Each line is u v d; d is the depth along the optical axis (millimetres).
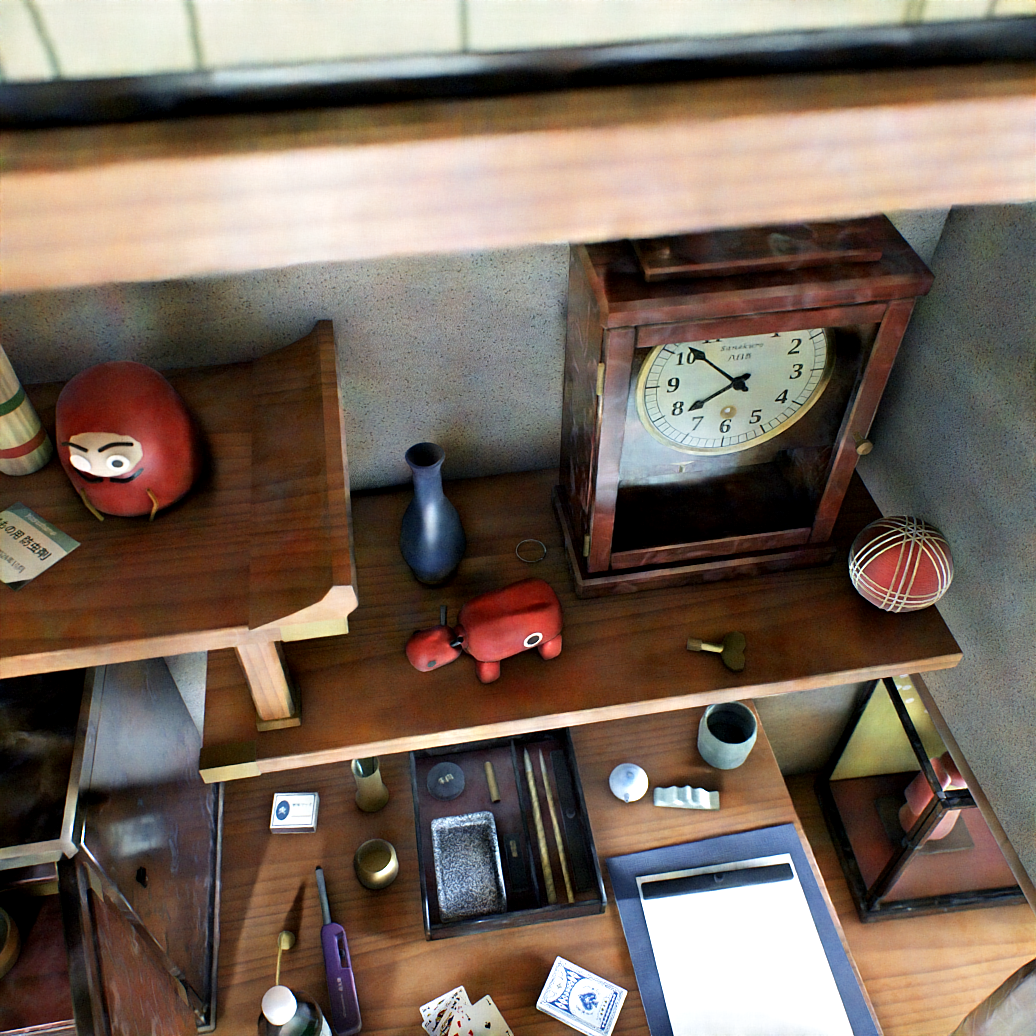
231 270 305
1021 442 821
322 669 859
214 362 865
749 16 301
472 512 989
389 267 826
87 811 834
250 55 283
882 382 780
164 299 811
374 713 829
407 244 310
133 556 711
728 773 1374
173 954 1034
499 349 910
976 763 951
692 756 1392
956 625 955
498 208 306
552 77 303
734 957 1201
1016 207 791
